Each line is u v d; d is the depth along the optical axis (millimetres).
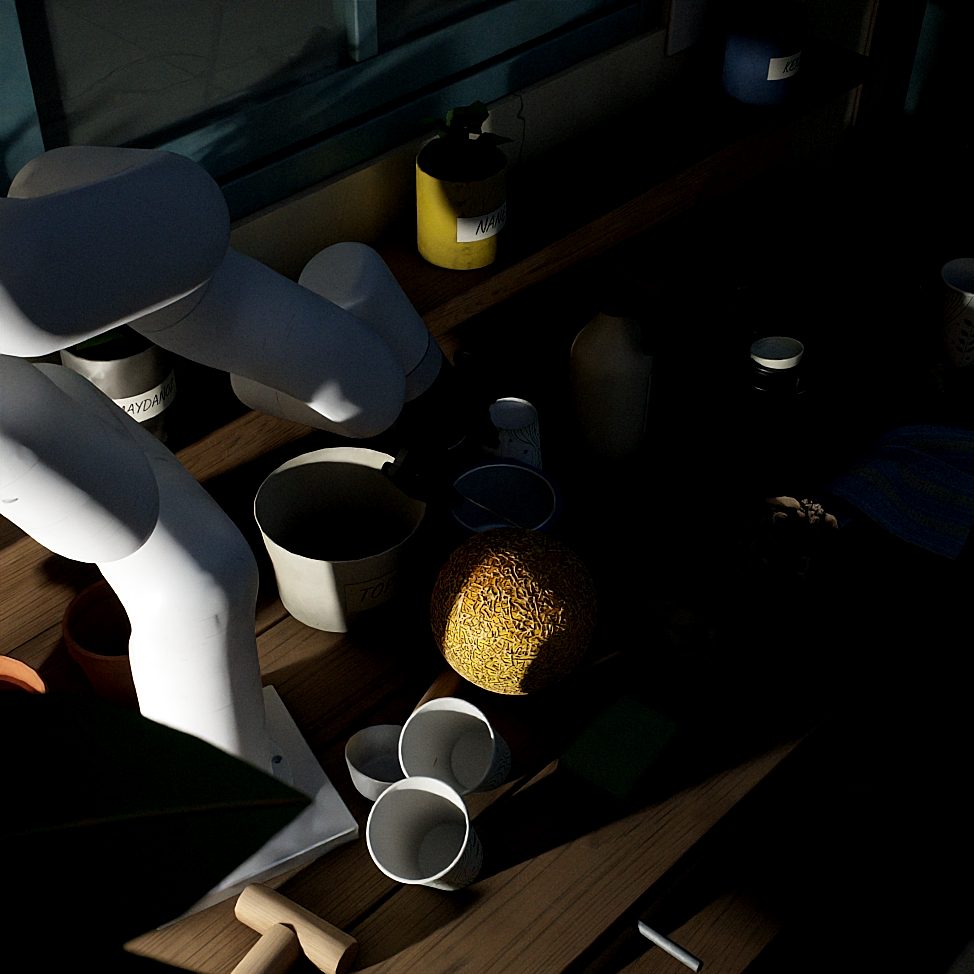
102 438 928
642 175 1623
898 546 1492
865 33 2078
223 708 1099
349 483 1449
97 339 1181
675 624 1406
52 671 1353
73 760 153
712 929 1697
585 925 1158
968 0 1985
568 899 1176
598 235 1765
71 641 1258
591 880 1189
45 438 878
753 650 1382
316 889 1180
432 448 1291
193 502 1039
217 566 1008
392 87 1463
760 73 1723
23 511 905
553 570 1270
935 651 1520
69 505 912
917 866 2142
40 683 1197
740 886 1741
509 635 1246
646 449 1605
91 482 916
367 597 1356
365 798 1248
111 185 821
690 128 1708
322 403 1044
